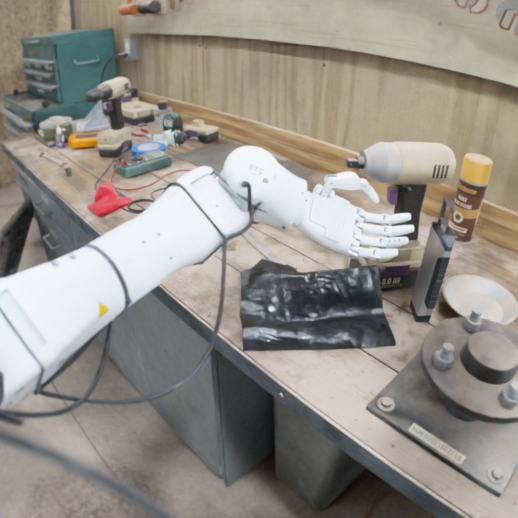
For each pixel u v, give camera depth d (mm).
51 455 129
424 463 474
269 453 1412
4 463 1287
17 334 313
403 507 1227
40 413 338
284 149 1359
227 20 1323
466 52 824
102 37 1935
